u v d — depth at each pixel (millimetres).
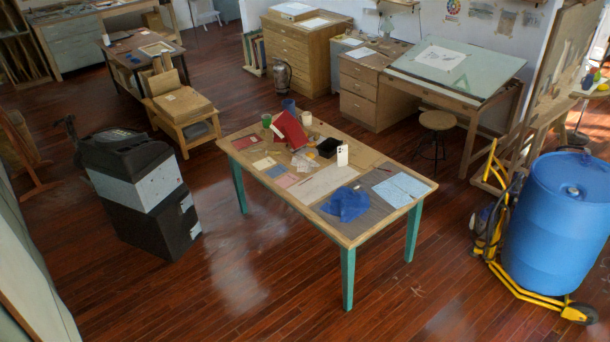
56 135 4955
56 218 3747
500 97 3628
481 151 3862
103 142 2744
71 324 2653
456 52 3913
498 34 3795
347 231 2350
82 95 5813
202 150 4494
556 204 2296
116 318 2865
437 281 2944
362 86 4340
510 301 2779
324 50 5039
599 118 4508
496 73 3573
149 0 6511
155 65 4421
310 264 3139
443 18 4164
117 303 2965
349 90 4567
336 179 2734
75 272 3222
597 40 5606
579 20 2720
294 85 5454
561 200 2273
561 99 3209
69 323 2594
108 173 2870
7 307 1498
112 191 3016
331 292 2926
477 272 2984
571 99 3283
